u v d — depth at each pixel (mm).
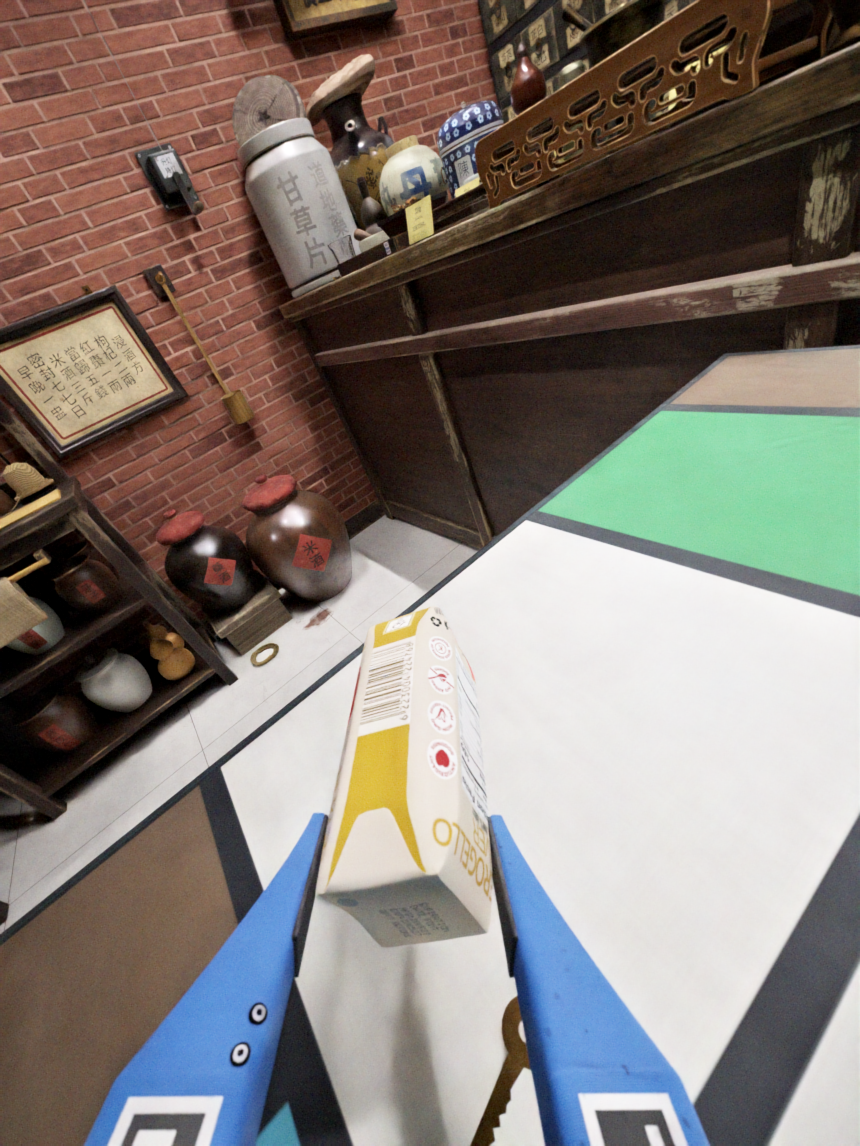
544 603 376
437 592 439
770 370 544
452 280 1051
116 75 1303
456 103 1889
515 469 1297
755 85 504
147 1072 78
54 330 1379
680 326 747
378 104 1720
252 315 1684
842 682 249
